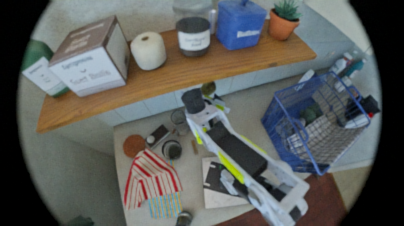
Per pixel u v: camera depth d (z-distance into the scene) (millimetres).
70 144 669
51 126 231
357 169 1262
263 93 807
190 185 571
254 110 751
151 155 632
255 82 800
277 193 222
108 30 207
